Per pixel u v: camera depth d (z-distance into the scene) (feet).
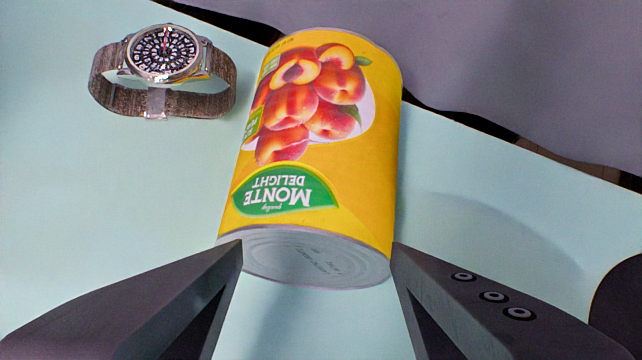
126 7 0.977
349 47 0.649
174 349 0.365
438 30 0.791
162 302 0.289
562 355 0.230
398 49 0.891
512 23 0.718
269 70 0.673
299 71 0.630
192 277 0.340
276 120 0.599
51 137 0.811
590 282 0.781
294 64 0.641
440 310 0.331
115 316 0.265
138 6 0.982
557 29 0.709
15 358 0.225
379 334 0.705
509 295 0.310
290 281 0.713
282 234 0.534
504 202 0.840
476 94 0.879
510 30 0.731
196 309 0.343
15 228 0.727
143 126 0.841
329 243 0.537
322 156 0.556
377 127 0.614
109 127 0.832
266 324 0.695
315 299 0.721
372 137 0.600
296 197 0.528
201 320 0.388
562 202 0.853
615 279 0.778
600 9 0.657
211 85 0.901
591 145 0.851
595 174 3.461
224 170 0.814
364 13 0.842
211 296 0.378
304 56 0.642
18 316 0.666
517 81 0.821
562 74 0.768
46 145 0.802
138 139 0.827
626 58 0.693
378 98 0.636
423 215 0.811
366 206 0.552
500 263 0.781
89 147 0.809
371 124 0.608
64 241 0.725
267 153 0.576
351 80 0.622
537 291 0.764
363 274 0.632
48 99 0.848
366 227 0.540
